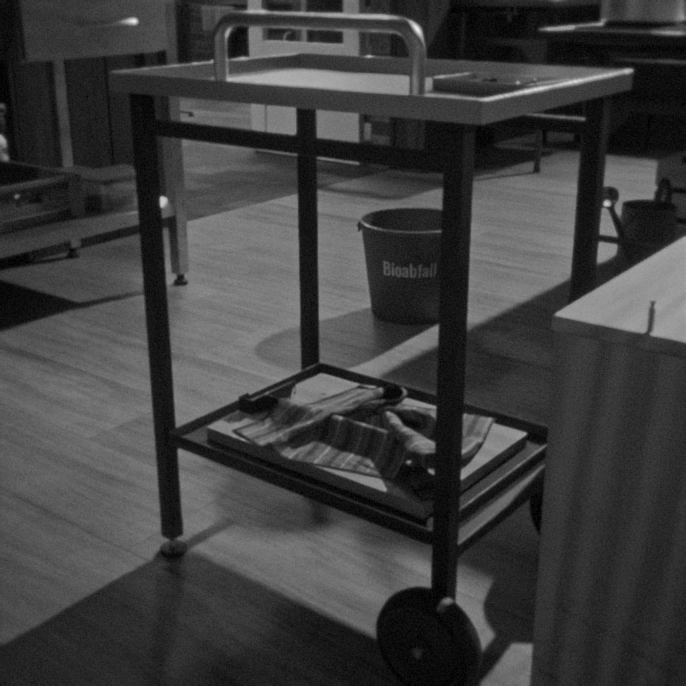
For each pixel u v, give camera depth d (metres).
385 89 1.333
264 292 2.957
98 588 1.537
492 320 2.708
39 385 2.298
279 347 2.522
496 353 2.474
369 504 1.367
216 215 3.900
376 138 4.779
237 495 1.809
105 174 2.884
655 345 0.938
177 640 1.416
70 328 2.666
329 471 1.412
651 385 0.951
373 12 4.598
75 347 2.530
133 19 2.660
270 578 1.560
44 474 1.889
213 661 1.373
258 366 2.401
